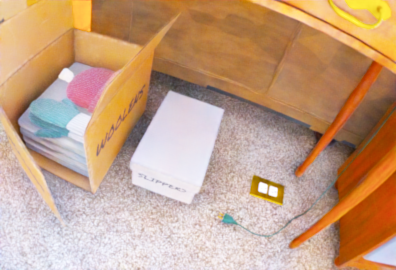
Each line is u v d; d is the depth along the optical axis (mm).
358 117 937
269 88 974
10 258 544
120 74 482
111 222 711
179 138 808
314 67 862
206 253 719
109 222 707
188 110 895
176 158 757
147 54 736
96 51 877
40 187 582
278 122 1161
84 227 677
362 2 272
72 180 751
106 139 706
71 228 668
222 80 1014
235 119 1106
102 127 646
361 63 777
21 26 581
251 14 792
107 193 765
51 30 718
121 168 833
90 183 704
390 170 446
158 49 988
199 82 1047
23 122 688
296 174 974
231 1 775
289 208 875
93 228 682
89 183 760
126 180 811
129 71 606
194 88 1176
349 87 863
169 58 1004
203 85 1052
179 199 797
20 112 712
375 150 746
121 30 955
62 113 681
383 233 561
